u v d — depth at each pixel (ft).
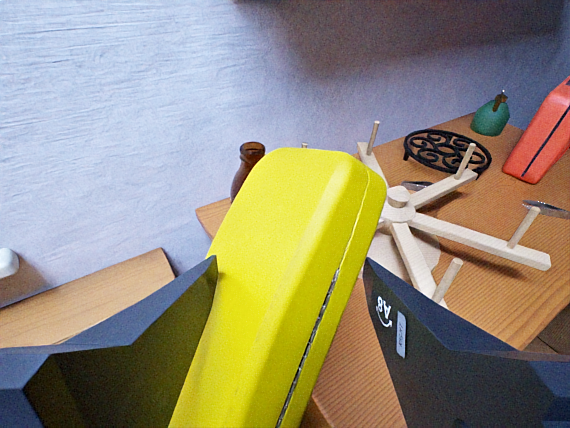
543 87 3.468
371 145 1.721
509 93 3.088
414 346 0.277
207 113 1.451
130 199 1.497
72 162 1.258
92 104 1.176
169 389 0.294
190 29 1.206
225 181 1.755
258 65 1.449
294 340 0.350
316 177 0.363
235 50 1.349
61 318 1.426
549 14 2.609
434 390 0.250
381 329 0.348
